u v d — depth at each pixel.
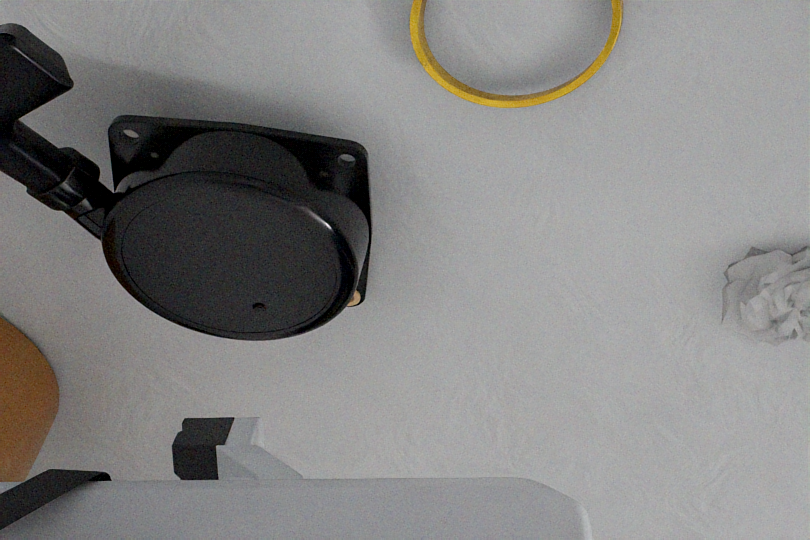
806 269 0.418
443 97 0.408
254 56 0.404
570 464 0.510
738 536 0.529
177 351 0.488
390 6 0.389
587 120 0.409
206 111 0.418
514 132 0.414
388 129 0.418
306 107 0.415
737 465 0.501
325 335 0.477
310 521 0.183
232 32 0.399
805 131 0.402
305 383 0.493
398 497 0.193
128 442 0.523
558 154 0.418
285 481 0.196
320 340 0.478
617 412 0.488
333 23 0.395
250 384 0.496
